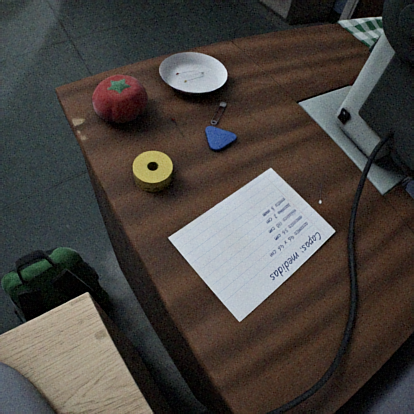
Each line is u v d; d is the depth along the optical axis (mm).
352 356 274
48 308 763
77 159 1248
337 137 419
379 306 303
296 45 531
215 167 363
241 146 384
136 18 1855
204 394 482
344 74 507
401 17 240
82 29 1733
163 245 307
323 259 323
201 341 267
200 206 334
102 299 903
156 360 921
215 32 1868
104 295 917
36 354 321
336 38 575
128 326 961
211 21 1938
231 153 376
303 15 2041
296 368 264
